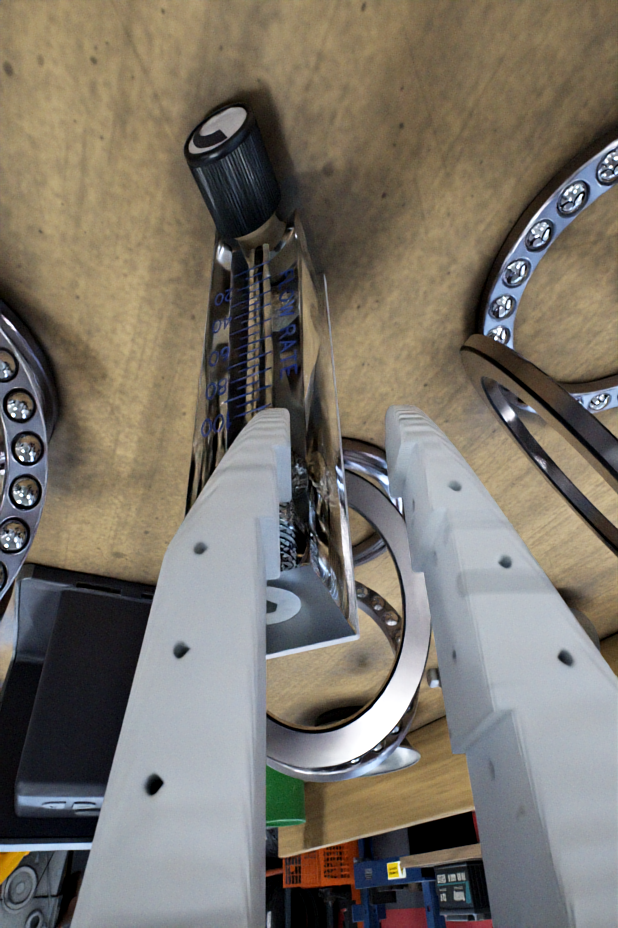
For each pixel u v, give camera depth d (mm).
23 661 329
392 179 140
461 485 61
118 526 256
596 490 257
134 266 154
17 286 157
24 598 284
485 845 53
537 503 263
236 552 55
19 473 151
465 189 143
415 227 150
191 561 54
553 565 315
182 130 128
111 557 277
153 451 216
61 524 252
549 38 119
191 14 112
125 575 293
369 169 138
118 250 150
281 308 108
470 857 2212
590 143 136
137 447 214
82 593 282
